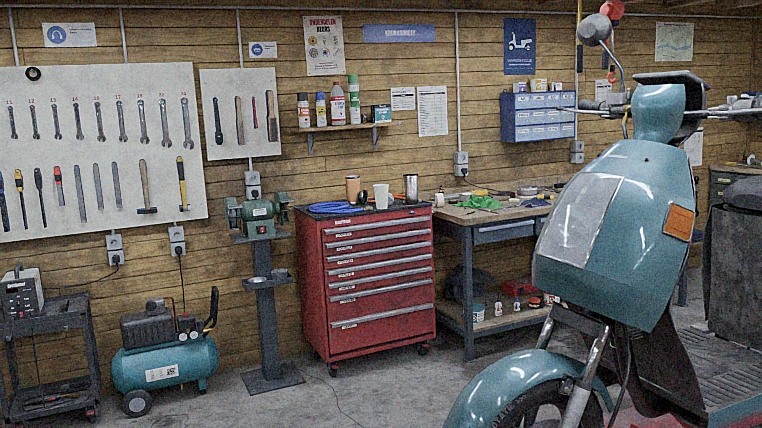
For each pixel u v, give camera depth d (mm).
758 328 1665
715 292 1794
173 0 3141
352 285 3283
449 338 3882
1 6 2815
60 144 2984
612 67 2806
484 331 3536
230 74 3274
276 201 3314
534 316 3677
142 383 3068
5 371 3075
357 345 3352
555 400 1372
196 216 3313
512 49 4049
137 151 3138
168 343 3142
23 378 3115
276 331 3354
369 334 3373
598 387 1404
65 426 3001
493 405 1286
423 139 3876
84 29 2989
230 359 3566
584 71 4333
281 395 3230
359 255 3243
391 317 3415
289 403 3139
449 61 3870
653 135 1398
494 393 1298
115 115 3068
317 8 3440
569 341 3741
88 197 3074
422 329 3513
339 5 3514
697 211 4965
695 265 5152
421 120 3840
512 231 3516
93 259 3171
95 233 3156
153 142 3164
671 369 1437
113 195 3122
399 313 3401
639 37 4502
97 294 3205
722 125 5028
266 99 3375
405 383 3299
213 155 3302
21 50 2893
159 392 3325
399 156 3824
